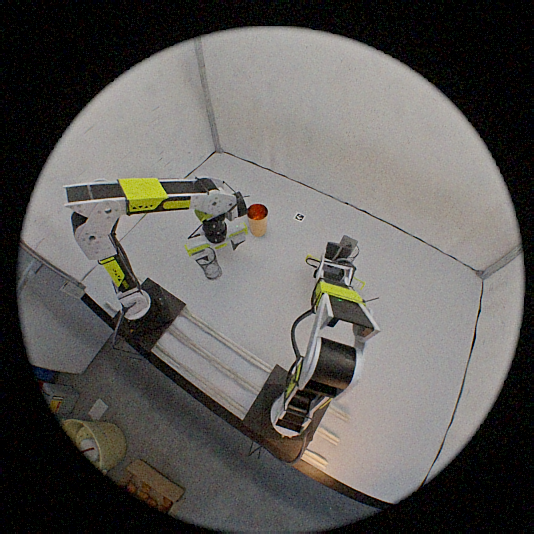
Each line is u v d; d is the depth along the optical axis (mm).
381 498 506
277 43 558
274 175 1011
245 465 1190
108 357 1436
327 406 597
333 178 881
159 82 650
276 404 527
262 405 585
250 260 821
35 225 537
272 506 1092
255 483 1148
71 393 1245
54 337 1043
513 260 636
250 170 1026
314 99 665
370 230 882
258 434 568
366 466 549
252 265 812
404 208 805
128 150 703
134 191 372
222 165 1042
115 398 1326
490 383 518
